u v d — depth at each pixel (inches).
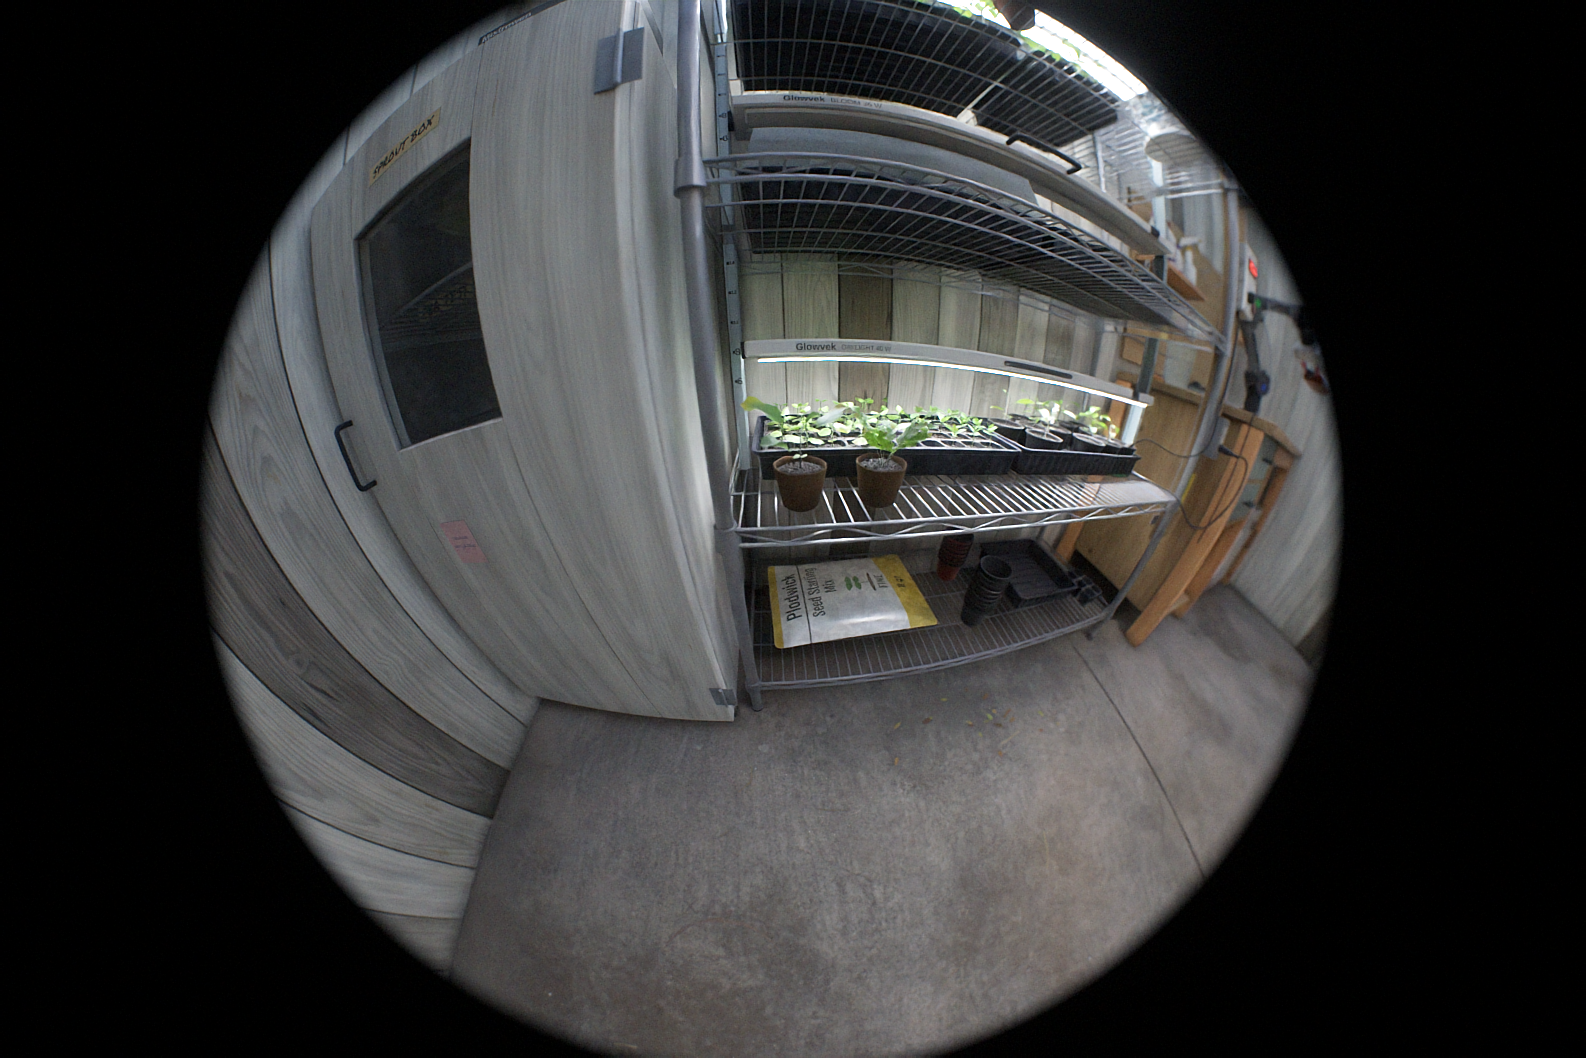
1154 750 11.73
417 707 11.41
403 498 10.90
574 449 10.24
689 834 16.41
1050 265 12.62
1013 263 14.45
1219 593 22.08
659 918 9.83
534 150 4.22
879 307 25.12
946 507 37.18
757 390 29.59
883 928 8.85
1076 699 21.04
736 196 19.37
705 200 16.99
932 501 36.67
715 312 23.42
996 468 20.08
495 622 16.43
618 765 21.24
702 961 7.13
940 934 7.32
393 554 12.37
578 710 25.79
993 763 18.68
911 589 30.10
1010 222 10.94
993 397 29.37
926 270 22.77
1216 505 12.83
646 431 10.08
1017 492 36.09
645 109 5.23
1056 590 28.93
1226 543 15.49
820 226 14.71
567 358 8.48
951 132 8.74
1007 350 26.34
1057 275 13.98
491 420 9.53
